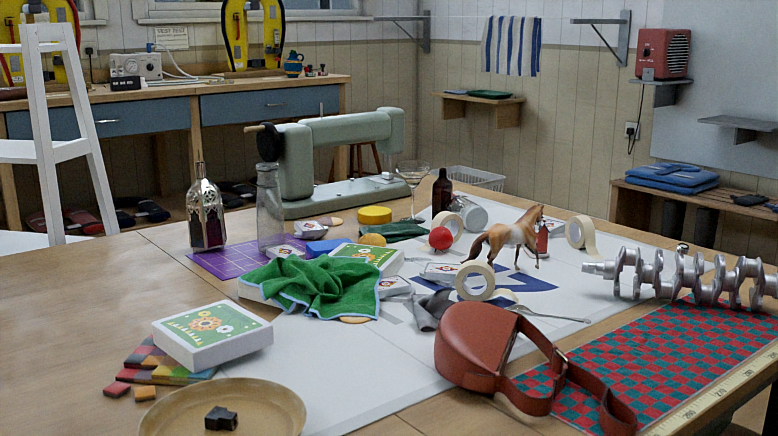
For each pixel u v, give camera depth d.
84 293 1.503
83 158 3.616
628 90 3.604
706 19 3.189
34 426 1.008
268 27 3.781
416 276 1.600
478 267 1.429
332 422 1.026
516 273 1.617
